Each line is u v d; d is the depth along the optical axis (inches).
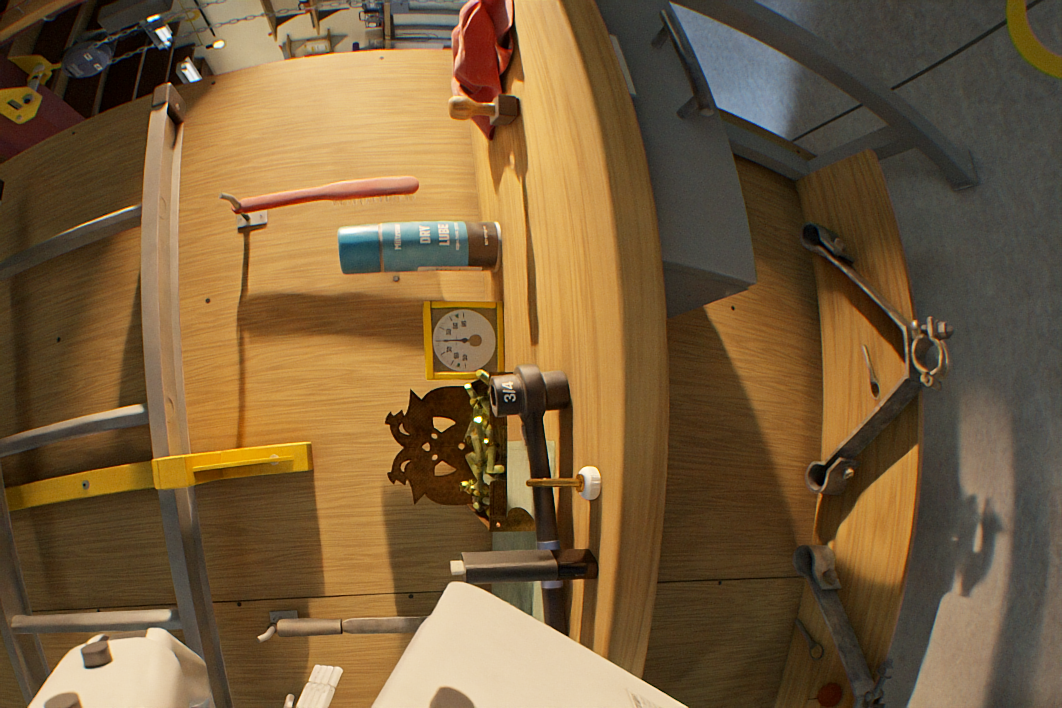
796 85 12.66
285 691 32.02
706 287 11.55
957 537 16.50
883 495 18.93
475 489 20.65
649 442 10.23
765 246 20.56
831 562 24.11
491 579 12.55
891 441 17.43
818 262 18.76
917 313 15.07
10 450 21.99
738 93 20.20
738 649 30.79
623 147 7.53
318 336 24.33
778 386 24.10
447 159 20.35
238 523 28.08
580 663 2.73
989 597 13.66
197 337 24.19
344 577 29.21
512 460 21.24
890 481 18.14
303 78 17.88
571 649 2.87
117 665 1.98
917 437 15.16
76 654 2.09
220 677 28.83
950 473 16.35
